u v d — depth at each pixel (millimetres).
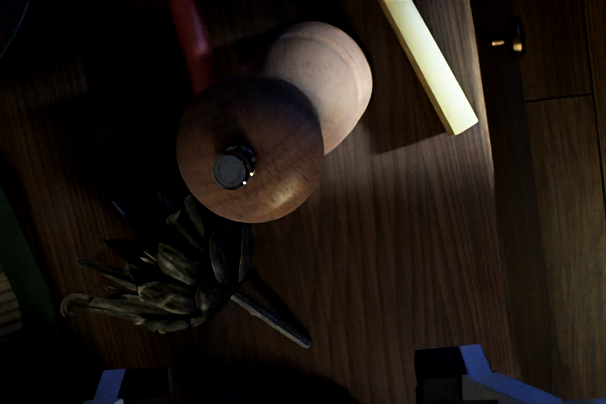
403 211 594
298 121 440
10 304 647
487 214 585
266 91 440
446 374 237
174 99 601
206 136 443
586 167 1426
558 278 1476
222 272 557
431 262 599
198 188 453
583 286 1473
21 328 650
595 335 1489
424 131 579
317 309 620
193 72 576
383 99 578
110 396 238
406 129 581
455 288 601
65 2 596
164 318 558
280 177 443
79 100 611
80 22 598
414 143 582
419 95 574
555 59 1394
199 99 447
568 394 1521
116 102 607
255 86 441
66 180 627
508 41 838
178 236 618
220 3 580
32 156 627
